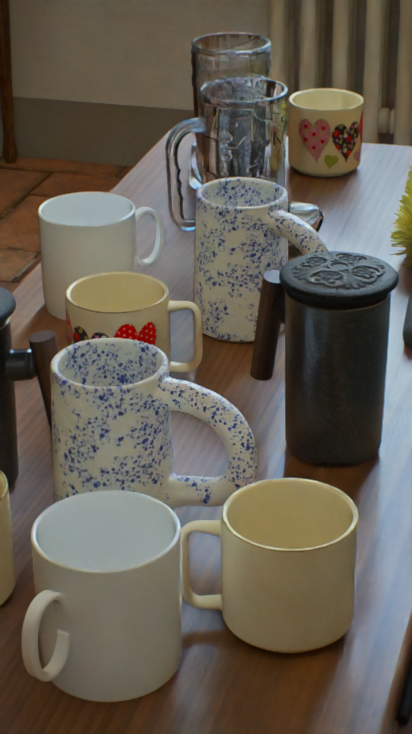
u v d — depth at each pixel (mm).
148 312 1155
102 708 852
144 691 859
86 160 3122
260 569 864
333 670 881
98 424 950
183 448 1116
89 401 944
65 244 1280
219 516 1032
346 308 1028
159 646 851
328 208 1559
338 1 2670
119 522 896
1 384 1019
